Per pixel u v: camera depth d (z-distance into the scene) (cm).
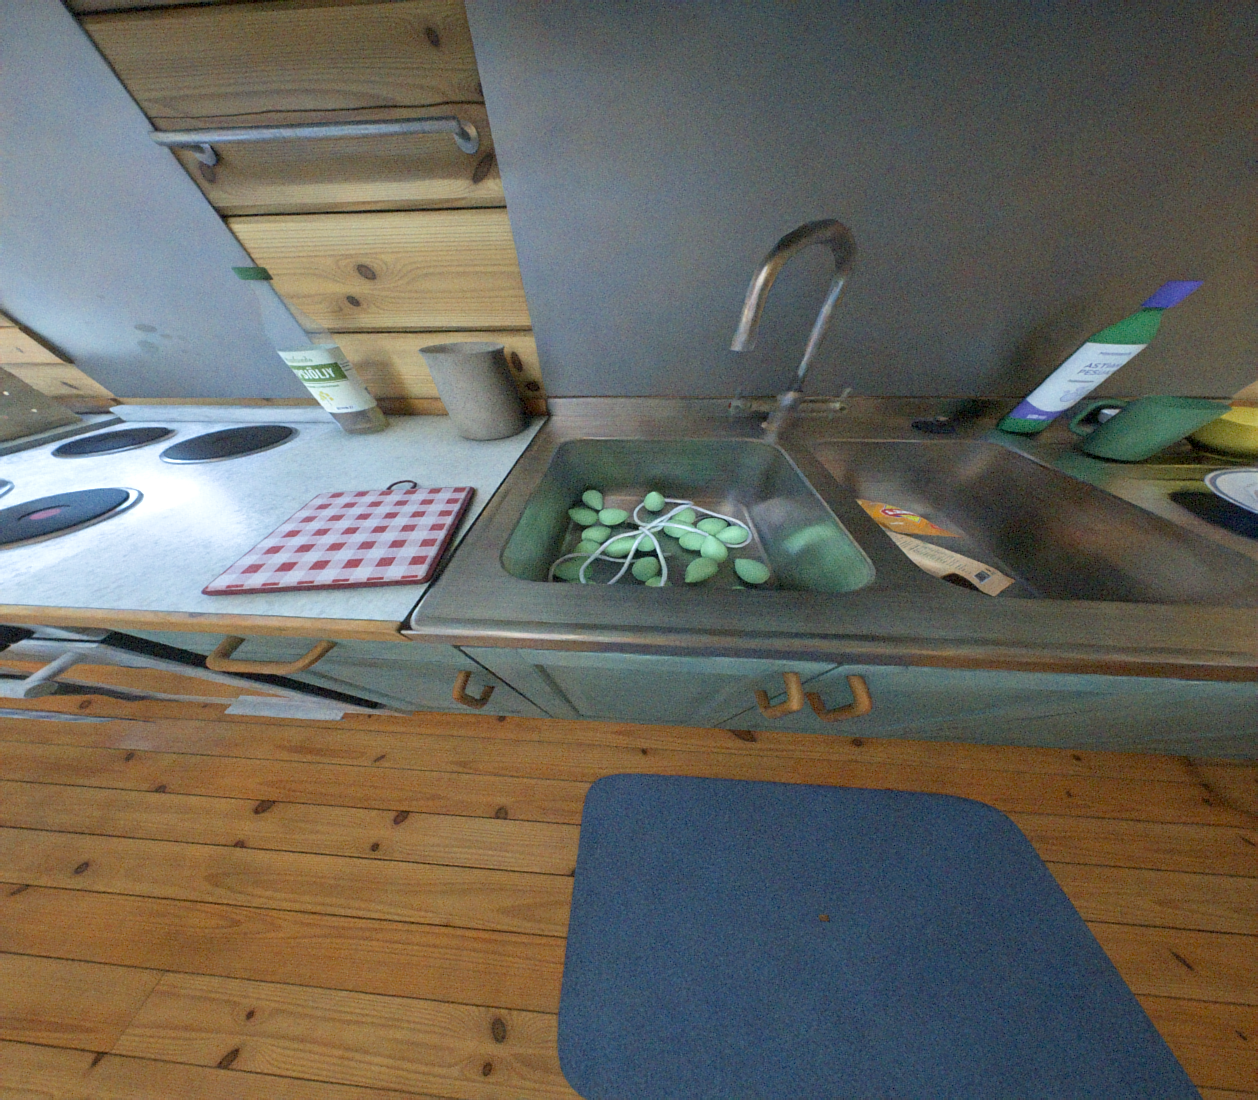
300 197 42.5
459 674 42.8
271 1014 56.7
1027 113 34.0
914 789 79.9
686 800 78.4
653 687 46.1
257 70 34.7
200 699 76.4
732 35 31.3
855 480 60.5
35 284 52.0
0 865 71.9
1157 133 34.5
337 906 66.4
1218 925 62.7
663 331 52.7
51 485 47.3
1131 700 37.1
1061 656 23.2
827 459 57.3
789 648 24.2
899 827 74.0
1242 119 33.5
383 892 67.8
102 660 42.8
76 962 61.3
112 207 43.9
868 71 32.5
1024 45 30.9
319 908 66.2
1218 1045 53.0
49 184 42.4
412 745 89.1
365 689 63.8
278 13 31.9
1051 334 50.0
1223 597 31.7
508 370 50.9
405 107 36.1
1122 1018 54.8
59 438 62.6
